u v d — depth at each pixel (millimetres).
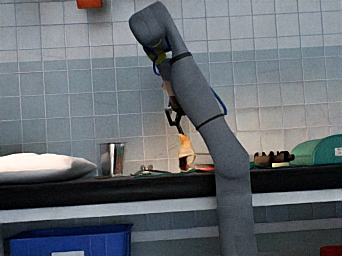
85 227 2205
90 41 2616
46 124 2586
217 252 2585
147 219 2516
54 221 2562
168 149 2602
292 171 1817
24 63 2597
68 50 2609
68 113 2593
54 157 1928
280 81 2576
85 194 1783
